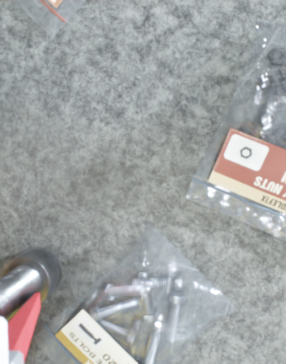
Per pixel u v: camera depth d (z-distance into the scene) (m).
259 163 0.239
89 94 0.263
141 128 0.260
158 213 0.263
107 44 0.258
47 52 0.264
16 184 0.277
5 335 0.142
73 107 0.265
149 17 0.252
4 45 0.268
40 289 0.259
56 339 0.278
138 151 0.261
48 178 0.273
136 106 0.259
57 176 0.271
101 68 0.260
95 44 0.259
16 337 0.181
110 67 0.259
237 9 0.244
